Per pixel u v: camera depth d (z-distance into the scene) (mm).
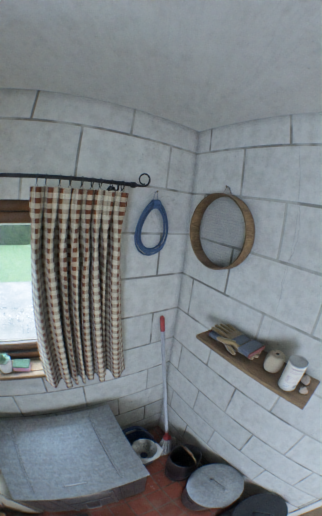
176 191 1061
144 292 1083
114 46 379
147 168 938
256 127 764
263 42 297
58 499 325
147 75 541
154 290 1118
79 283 792
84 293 766
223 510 540
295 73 374
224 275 951
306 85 408
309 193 612
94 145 772
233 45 340
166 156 980
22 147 604
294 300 664
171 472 843
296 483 394
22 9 143
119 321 906
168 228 1083
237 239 877
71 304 790
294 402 458
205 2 208
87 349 831
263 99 580
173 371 1292
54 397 867
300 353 618
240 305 872
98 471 559
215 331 846
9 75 402
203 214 1060
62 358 741
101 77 545
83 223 702
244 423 776
